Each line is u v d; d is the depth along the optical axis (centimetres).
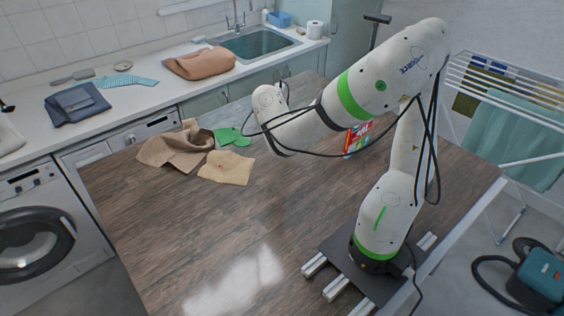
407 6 229.2
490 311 170.1
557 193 207.1
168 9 195.9
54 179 145.8
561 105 160.4
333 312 88.3
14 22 153.3
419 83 58.3
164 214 113.8
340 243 100.5
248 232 108.0
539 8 173.4
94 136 149.4
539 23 176.2
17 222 140.0
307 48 208.0
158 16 195.8
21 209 141.6
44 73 171.2
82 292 178.8
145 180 126.5
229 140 142.9
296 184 124.5
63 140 136.3
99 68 186.4
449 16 210.4
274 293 92.3
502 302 172.0
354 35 240.4
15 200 139.1
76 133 139.9
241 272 97.2
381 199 81.9
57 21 164.1
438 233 107.4
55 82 169.8
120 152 139.2
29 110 153.7
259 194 120.7
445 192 121.0
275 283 94.6
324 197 119.5
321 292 92.5
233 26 219.4
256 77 195.0
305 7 224.5
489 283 181.7
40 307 172.7
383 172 129.2
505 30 189.9
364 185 123.9
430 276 185.0
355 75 63.6
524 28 182.4
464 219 112.0
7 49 156.6
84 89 161.2
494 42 197.0
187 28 212.0
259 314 88.0
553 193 209.0
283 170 130.4
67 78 172.1
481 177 126.9
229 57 179.1
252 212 114.3
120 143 157.9
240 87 191.6
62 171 156.6
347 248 99.1
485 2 191.4
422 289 179.2
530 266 166.6
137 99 160.7
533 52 184.1
